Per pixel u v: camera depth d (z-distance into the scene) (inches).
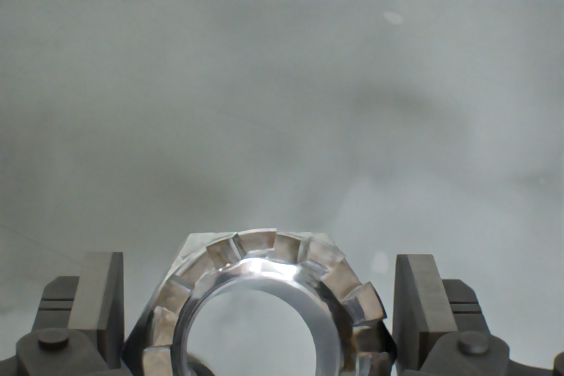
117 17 15.99
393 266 15.35
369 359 10.17
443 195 15.56
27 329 15.07
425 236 15.44
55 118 15.67
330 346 10.80
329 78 15.87
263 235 10.16
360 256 15.37
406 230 15.45
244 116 15.73
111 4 16.02
